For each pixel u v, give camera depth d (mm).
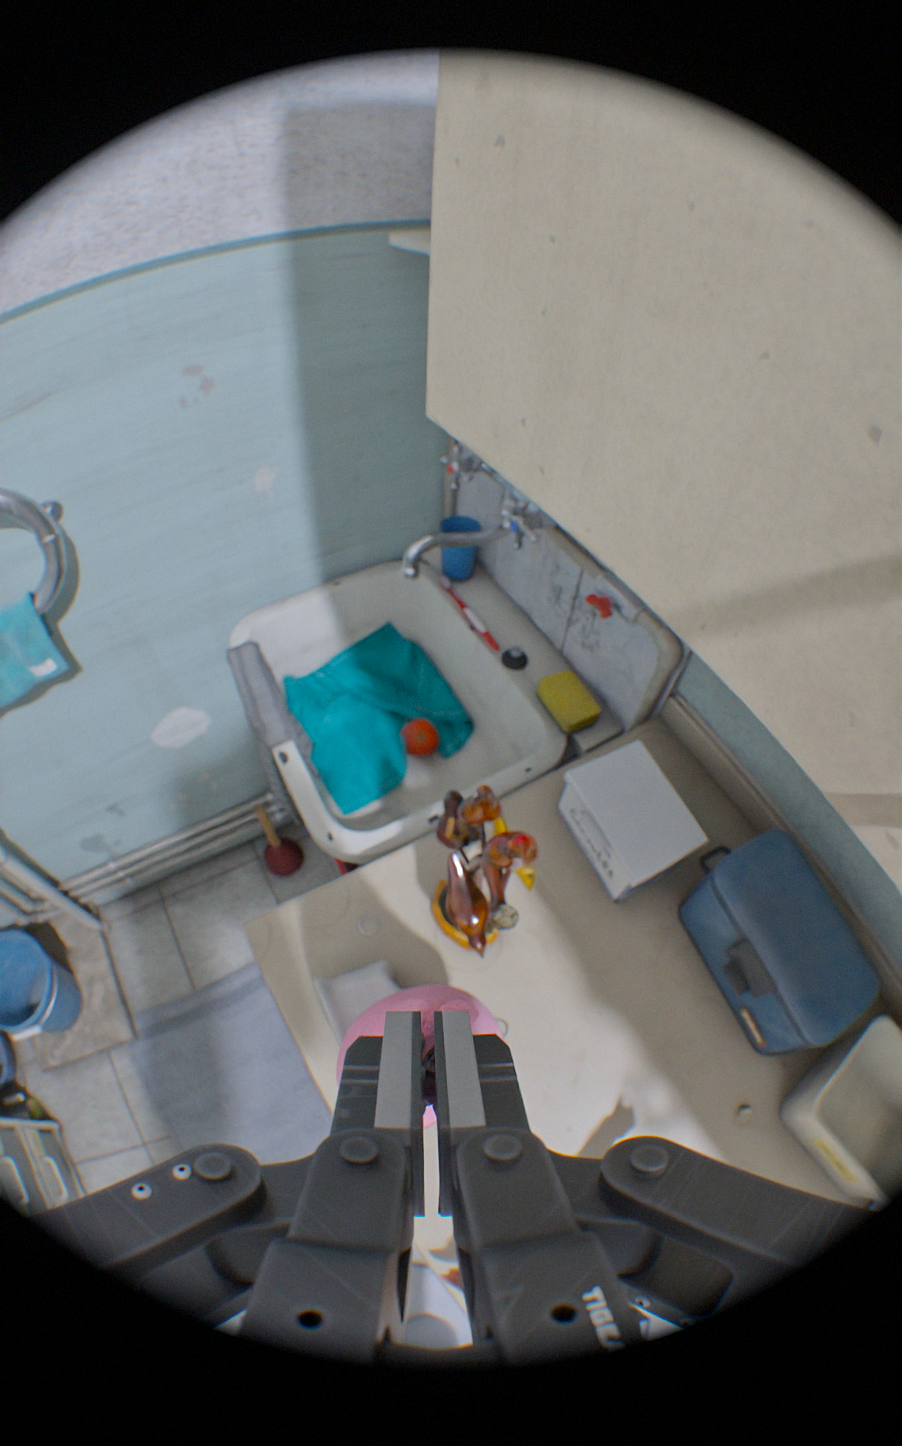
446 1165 69
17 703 842
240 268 566
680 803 598
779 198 77
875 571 106
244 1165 56
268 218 529
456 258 184
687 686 714
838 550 113
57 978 1082
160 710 1054
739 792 669
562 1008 539
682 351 126
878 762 122
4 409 523
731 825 670
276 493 862
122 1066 1140
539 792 692
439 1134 68
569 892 617
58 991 1066
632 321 134
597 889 620
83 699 927
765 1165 419
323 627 1040
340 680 1079
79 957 1263
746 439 123
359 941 575
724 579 150
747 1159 427
